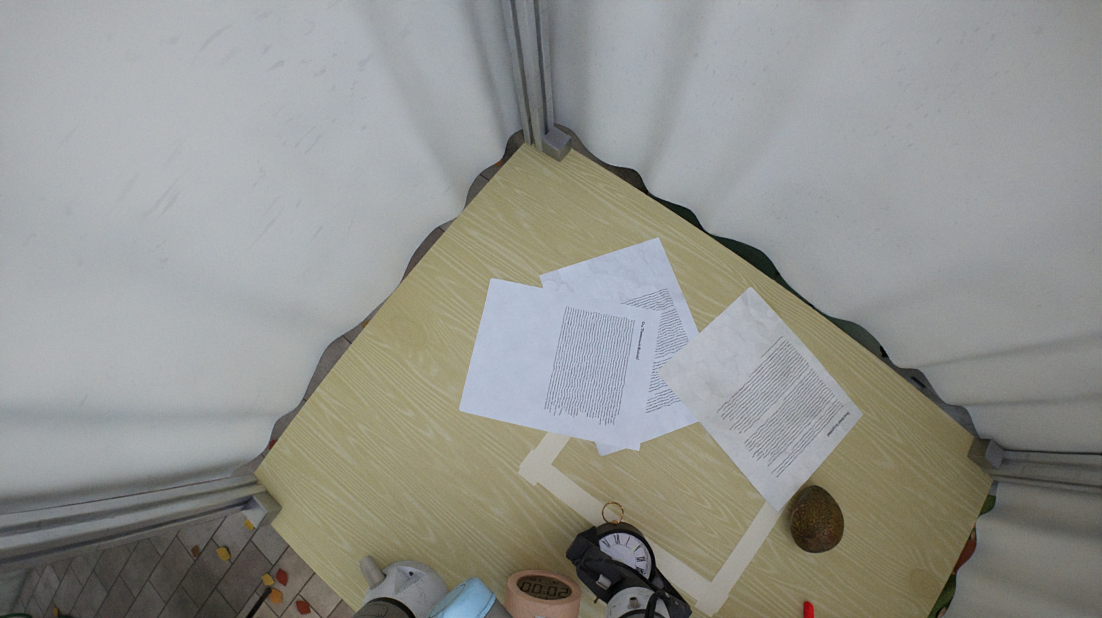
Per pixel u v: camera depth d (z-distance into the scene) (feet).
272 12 0.808
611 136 1.968
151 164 0.768
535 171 2.208
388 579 1.596
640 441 1.833
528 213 2.148
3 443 0.714
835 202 1.432
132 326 0.987
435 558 1.755
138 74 0.638
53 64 0.483
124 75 0.613
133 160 0.725
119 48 0.578
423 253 5.202
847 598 1.614
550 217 2.137
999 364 1.388
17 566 0.702
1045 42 0.561
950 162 0.934
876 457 1.768
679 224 2.099
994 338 1.259
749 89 1.257
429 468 1.856
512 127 2.221
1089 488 1.135
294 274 1.419
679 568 1.702
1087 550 1.034
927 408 1.806
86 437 0.972
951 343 1.471
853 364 1.884
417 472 1.853
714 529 1.737
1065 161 0.667
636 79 1.561
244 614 4.158
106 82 0.588
